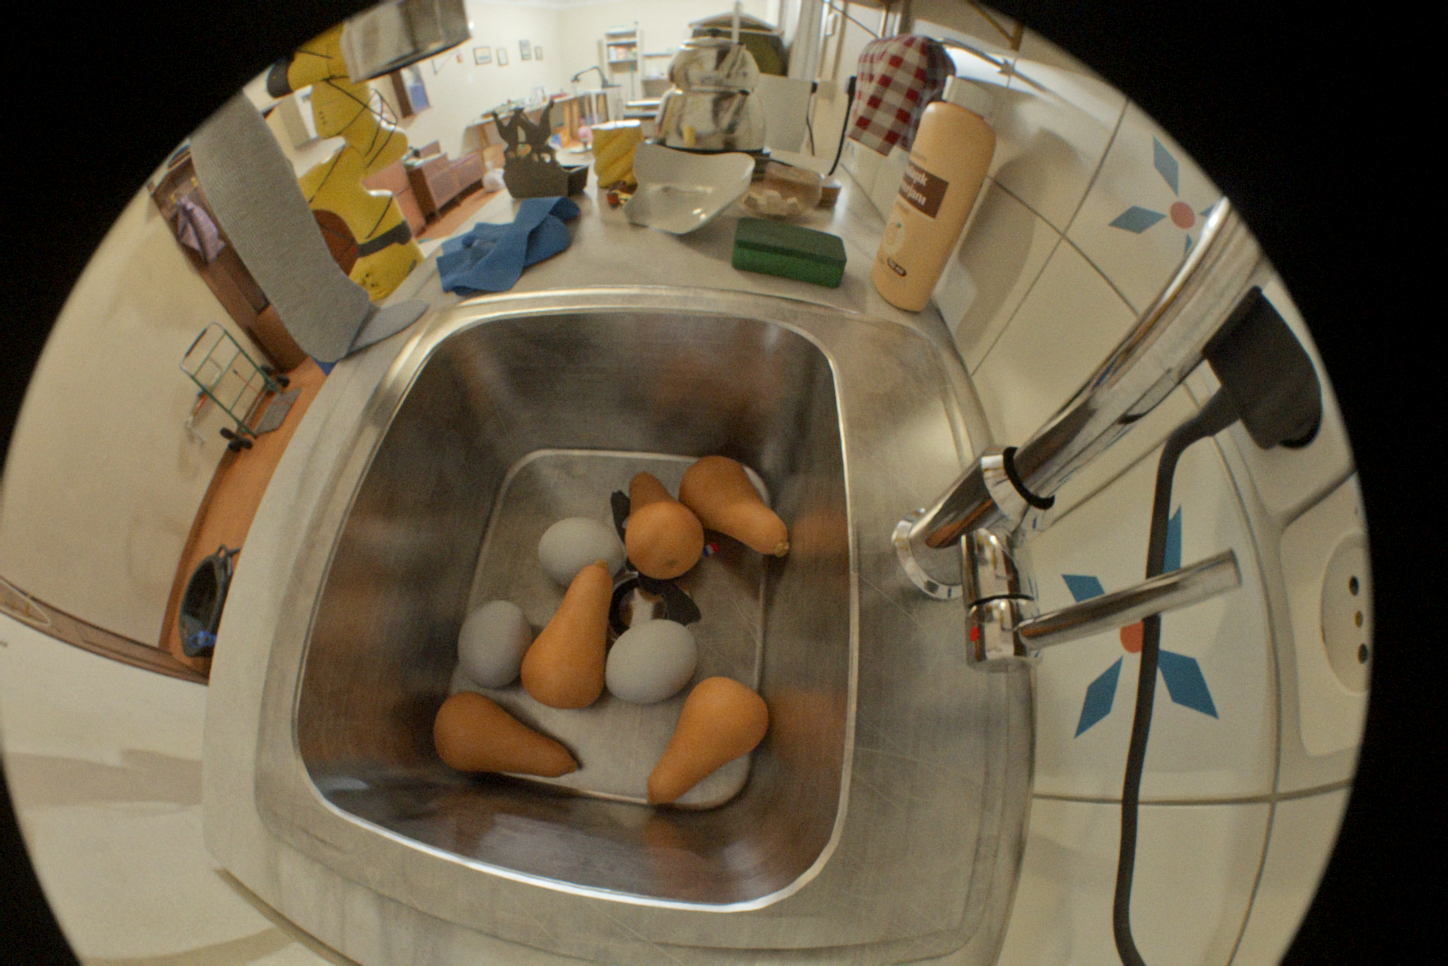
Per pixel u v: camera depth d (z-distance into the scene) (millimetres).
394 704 281
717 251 292
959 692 186
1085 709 142
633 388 340
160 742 275
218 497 1309
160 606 1022
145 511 831
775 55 584
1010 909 155
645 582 385
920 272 228
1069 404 87
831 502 242
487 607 319
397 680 284
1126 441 112
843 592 213
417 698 311
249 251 93
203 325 785
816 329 255
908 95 114
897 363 248
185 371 742
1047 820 150
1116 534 127
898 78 98
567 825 253
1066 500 163
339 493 219
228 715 179
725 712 290
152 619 967
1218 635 65
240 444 1315
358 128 180
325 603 207
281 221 98
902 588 201
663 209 299
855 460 222
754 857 214
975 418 240
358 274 507
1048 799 155
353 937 148
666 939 157
